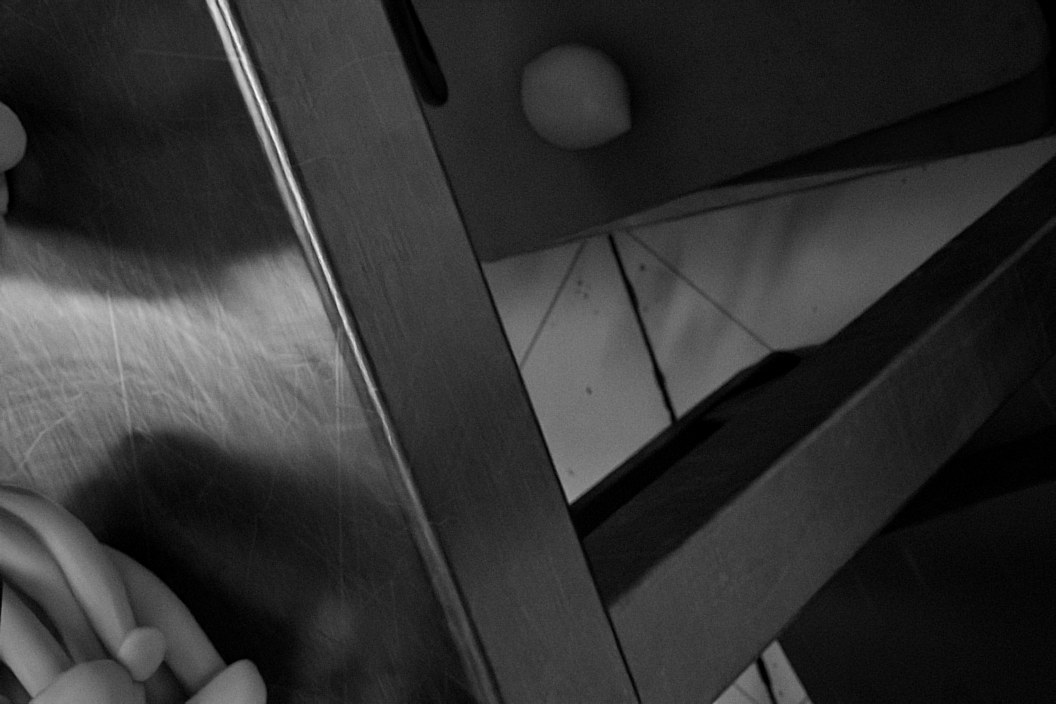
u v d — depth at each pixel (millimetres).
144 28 315
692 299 1387
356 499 328
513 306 1499
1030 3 865
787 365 1335
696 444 1238
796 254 1315
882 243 1269
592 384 1480
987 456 1086
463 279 337
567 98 981
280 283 319
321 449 329
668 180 1024
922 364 518
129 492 370
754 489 450
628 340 1440
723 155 996
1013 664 1028
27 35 335
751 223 1328
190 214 326
